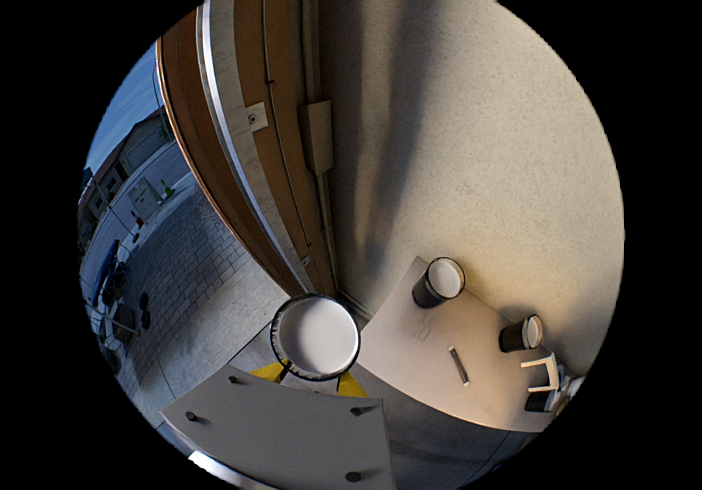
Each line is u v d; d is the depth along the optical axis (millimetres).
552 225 126
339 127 307
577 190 68
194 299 1129
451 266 290
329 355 128
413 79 159
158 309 949
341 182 424
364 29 123
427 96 167
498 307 293
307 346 132
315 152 317
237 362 878
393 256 480
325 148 331
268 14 67
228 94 94
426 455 385
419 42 107
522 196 153
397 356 267
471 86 116
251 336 1029
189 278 1250
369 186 369
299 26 122
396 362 259
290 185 336
